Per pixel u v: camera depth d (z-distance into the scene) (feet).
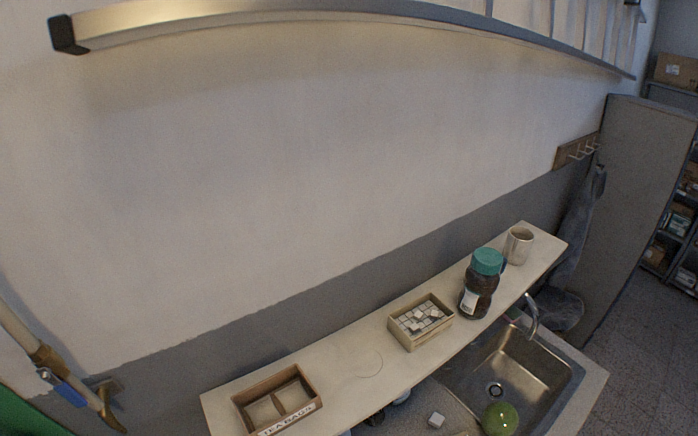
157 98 0.862
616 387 4.774
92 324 1.004
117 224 0.947
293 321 1.756
